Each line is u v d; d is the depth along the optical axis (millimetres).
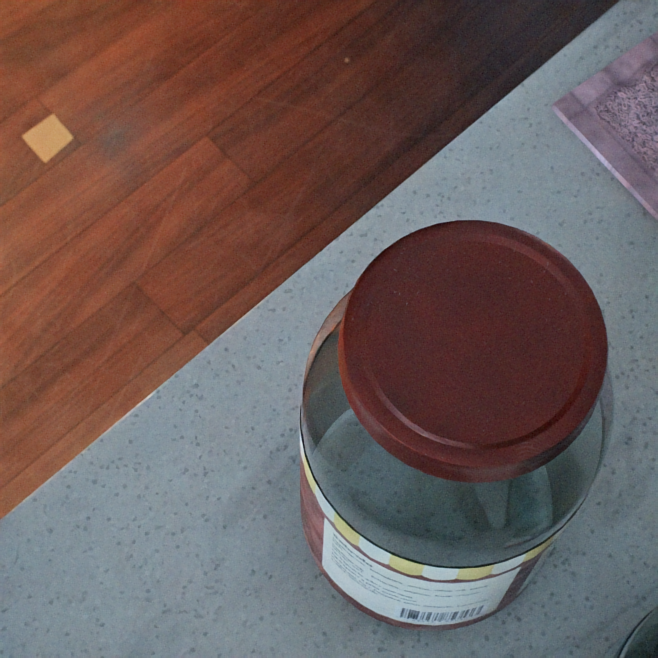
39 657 485
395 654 488
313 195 1583
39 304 1524
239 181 1587
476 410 347
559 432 345
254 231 1564
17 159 1590
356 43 1660
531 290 360
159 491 508
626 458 517
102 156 1594
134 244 1554
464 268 362
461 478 349
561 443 346
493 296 359
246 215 1571
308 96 1631
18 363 1498
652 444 519
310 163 1598
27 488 1447
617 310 539
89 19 1663
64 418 1476
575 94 570
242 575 497
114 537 501
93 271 1540
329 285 540
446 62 1653
